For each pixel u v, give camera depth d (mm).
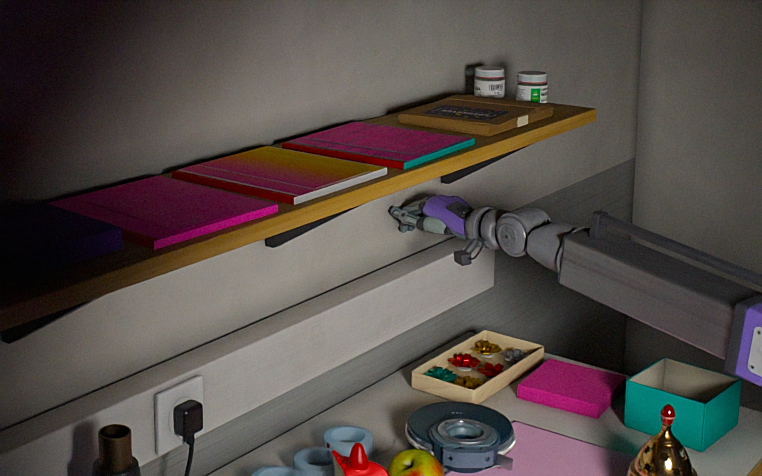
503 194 2203
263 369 1628
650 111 2614
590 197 2495
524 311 2323
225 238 1245
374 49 1836
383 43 1852
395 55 1881
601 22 2441
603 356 2645
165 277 1540
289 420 1778
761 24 2420
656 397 1713
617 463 1647
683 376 1808
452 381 1927
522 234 1700
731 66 2475
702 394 1788
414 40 1918
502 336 2055
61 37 1364
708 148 2534
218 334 1632
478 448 1619
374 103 1852
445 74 2001
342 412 1830
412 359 2025
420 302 1919
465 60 2045
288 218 1322
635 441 1712
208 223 1250
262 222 1288
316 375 1724
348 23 1778
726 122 2499
